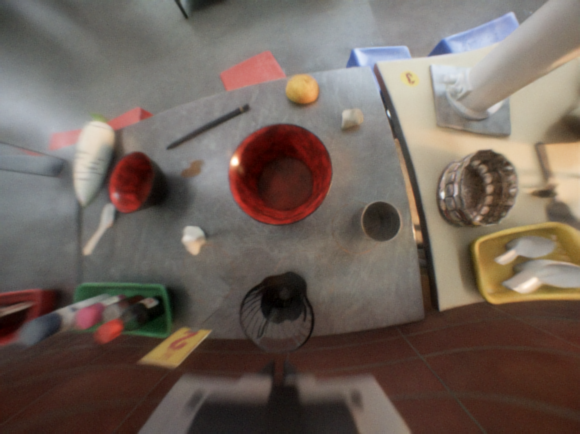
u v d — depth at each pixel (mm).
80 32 1569
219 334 338
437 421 159
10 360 394
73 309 304
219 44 1307
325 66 1160
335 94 365
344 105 360
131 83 1393
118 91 1406
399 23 1137
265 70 693
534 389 181
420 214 331
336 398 54
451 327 282
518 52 220
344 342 320
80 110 1448
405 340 284
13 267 429
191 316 349
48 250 423
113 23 1532
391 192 330
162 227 381
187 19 1407
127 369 285
